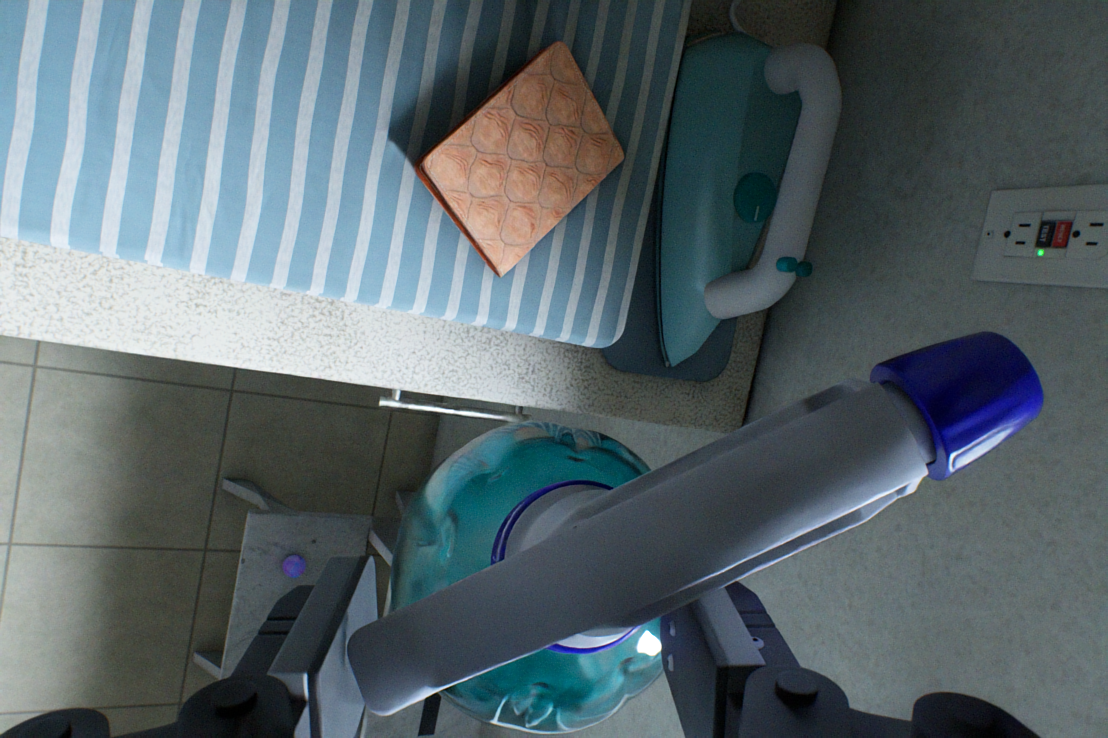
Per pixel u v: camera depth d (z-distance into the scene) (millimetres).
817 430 96
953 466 96
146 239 414
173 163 414
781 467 95
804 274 580
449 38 470
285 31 428
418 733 1121
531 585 102
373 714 1084
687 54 649
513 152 480
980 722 84
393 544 1250
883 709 606
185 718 86
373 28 449
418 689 110
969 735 84
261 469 1444
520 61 493
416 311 492
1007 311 563
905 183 657
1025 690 515
